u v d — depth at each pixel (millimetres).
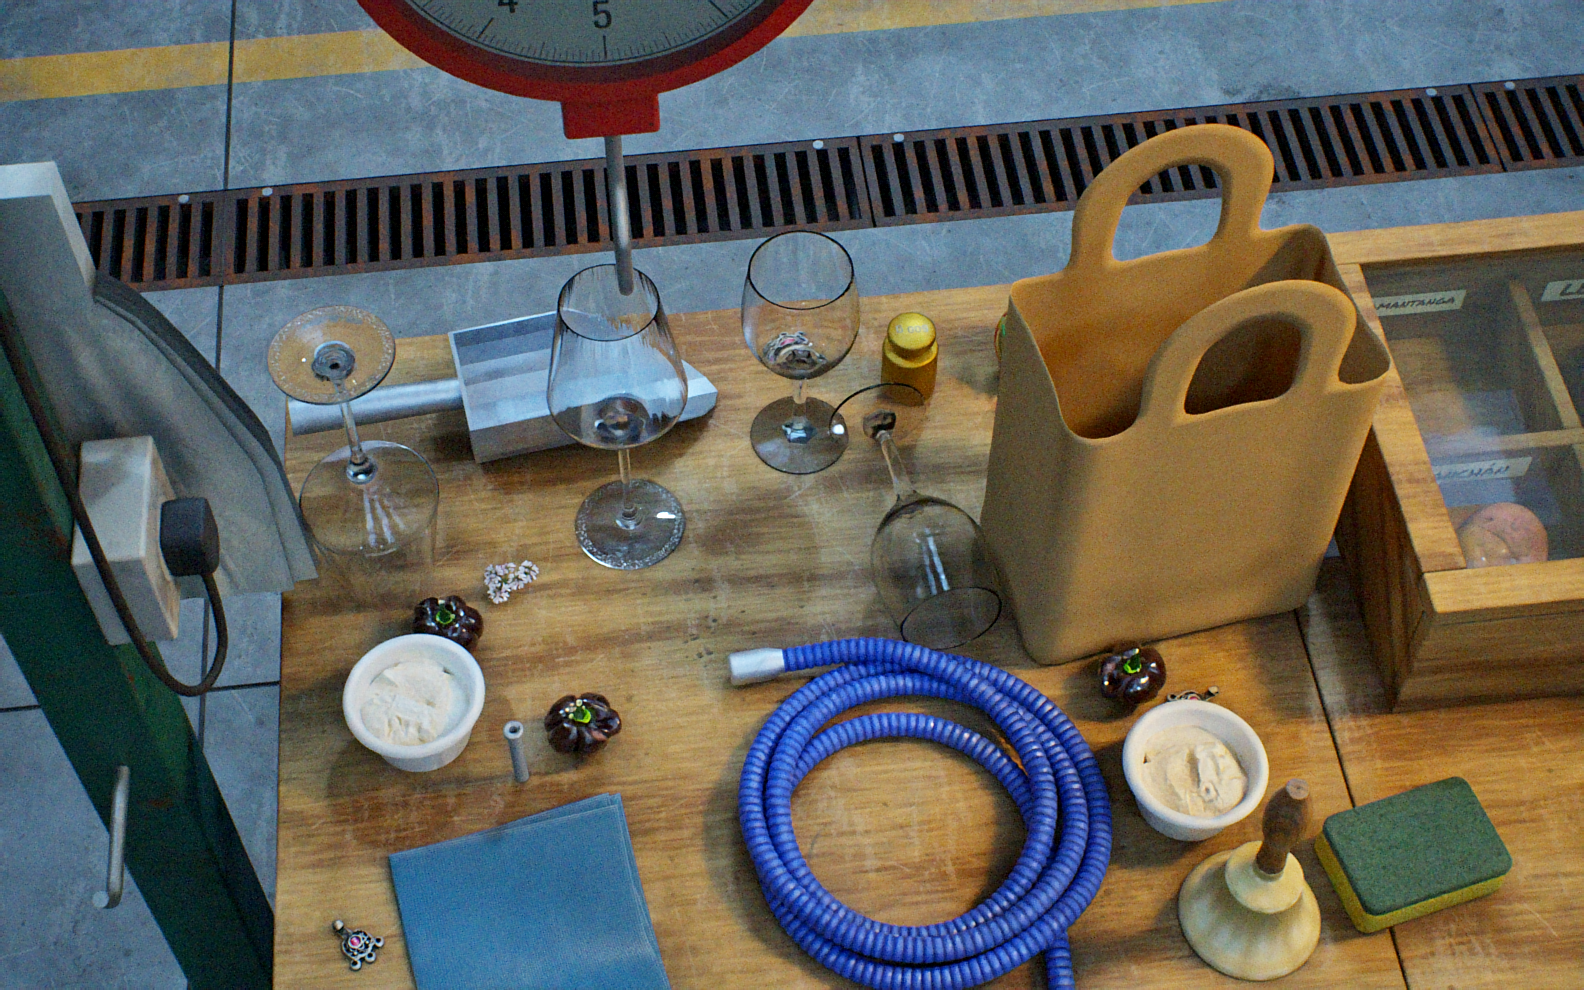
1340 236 1451
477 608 1425
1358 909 1276
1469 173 2769
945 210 2739
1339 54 2896
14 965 2159
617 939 1279
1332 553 1442
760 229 2722
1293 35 2917
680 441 1503
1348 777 1349
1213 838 1325
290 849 1325
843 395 1525
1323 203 2740
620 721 1346
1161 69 2882
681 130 2822
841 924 1263
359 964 1278
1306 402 1230
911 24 2935
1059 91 2859
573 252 2702
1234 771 1313
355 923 1296
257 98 2862
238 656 2365
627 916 1289
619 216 1050
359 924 1296
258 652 2368
